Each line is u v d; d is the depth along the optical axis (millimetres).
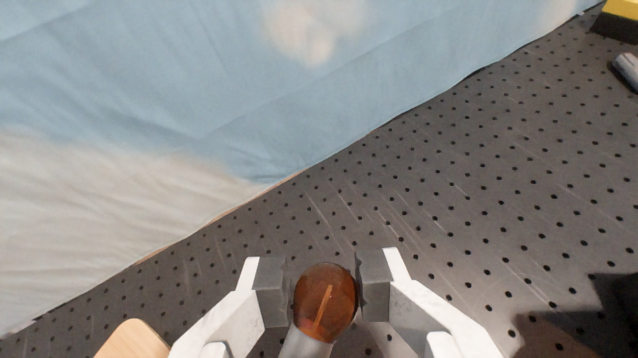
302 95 311
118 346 313
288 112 321
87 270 349
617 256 264
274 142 348
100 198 283
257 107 299
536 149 346
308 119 341
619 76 381
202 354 63
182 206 348
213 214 392
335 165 403
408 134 406
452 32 354
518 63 438
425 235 316
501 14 382
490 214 313
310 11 249
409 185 357
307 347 82
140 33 204
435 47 359
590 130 344
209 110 275
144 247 372
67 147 233
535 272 271
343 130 388
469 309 266
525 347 241
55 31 182
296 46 266
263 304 84
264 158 360
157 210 329
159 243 378
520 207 310
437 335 61
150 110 246
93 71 207
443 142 384
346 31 281
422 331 71
